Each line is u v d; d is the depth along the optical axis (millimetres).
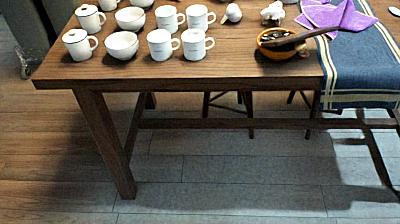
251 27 1013
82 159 1624
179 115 1793
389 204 1345
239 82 863
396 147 1546
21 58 2043
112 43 945
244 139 1642
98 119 1077
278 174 1486
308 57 886
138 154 1621
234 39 973
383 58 860
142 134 1713
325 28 813
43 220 1403
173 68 892
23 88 2056
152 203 1426
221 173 1509
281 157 1550
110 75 888
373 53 878
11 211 1442
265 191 1430
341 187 1419
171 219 1368
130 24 989
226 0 1138
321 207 1360
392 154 1520
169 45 901
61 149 1679
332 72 829
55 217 1410
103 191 1486
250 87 873
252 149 1594
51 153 1665
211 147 1620
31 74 2155
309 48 914
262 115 1751
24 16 1840
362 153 1537
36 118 1855
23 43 1987
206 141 1649
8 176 1580
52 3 1759
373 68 829
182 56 929
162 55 905
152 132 1719
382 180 1428
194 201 1418
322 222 1315
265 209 1371
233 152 1589
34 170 1596
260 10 1083
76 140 1716
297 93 1855
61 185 1525
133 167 1567
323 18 962
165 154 1609
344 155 1536
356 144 1576
